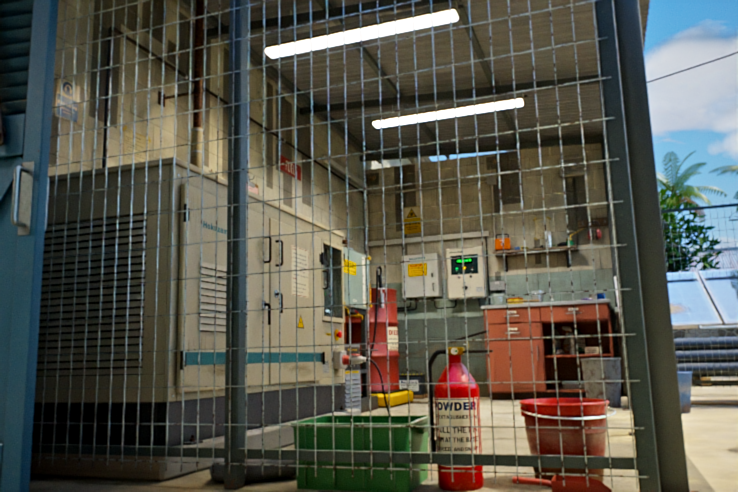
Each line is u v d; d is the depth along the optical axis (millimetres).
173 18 4091
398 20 3871
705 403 4616
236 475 2039
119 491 2056
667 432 1727
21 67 2183
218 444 2516
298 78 5284
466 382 1828
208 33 4364
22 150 2098
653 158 1843
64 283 2593
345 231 6584
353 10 4007
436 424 1997
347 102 5626
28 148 2092
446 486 1933
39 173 2068
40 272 2041
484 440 3072
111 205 2570
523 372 5770
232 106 2255
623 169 1780
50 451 2294
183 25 4188
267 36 4567
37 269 2030
